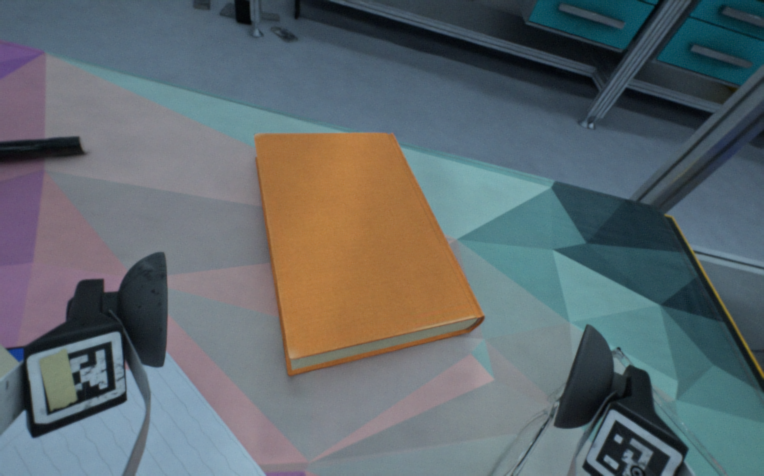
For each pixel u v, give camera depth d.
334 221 0.301
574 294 0.355
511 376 0.285
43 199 0.289
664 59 1.707
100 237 0.280
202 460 0.207
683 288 0.397
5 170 0.298
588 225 0.429
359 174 0.345
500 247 0.372
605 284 0.373
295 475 0.214
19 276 0.249
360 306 0.257
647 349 0.332
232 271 0.287
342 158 0.354
